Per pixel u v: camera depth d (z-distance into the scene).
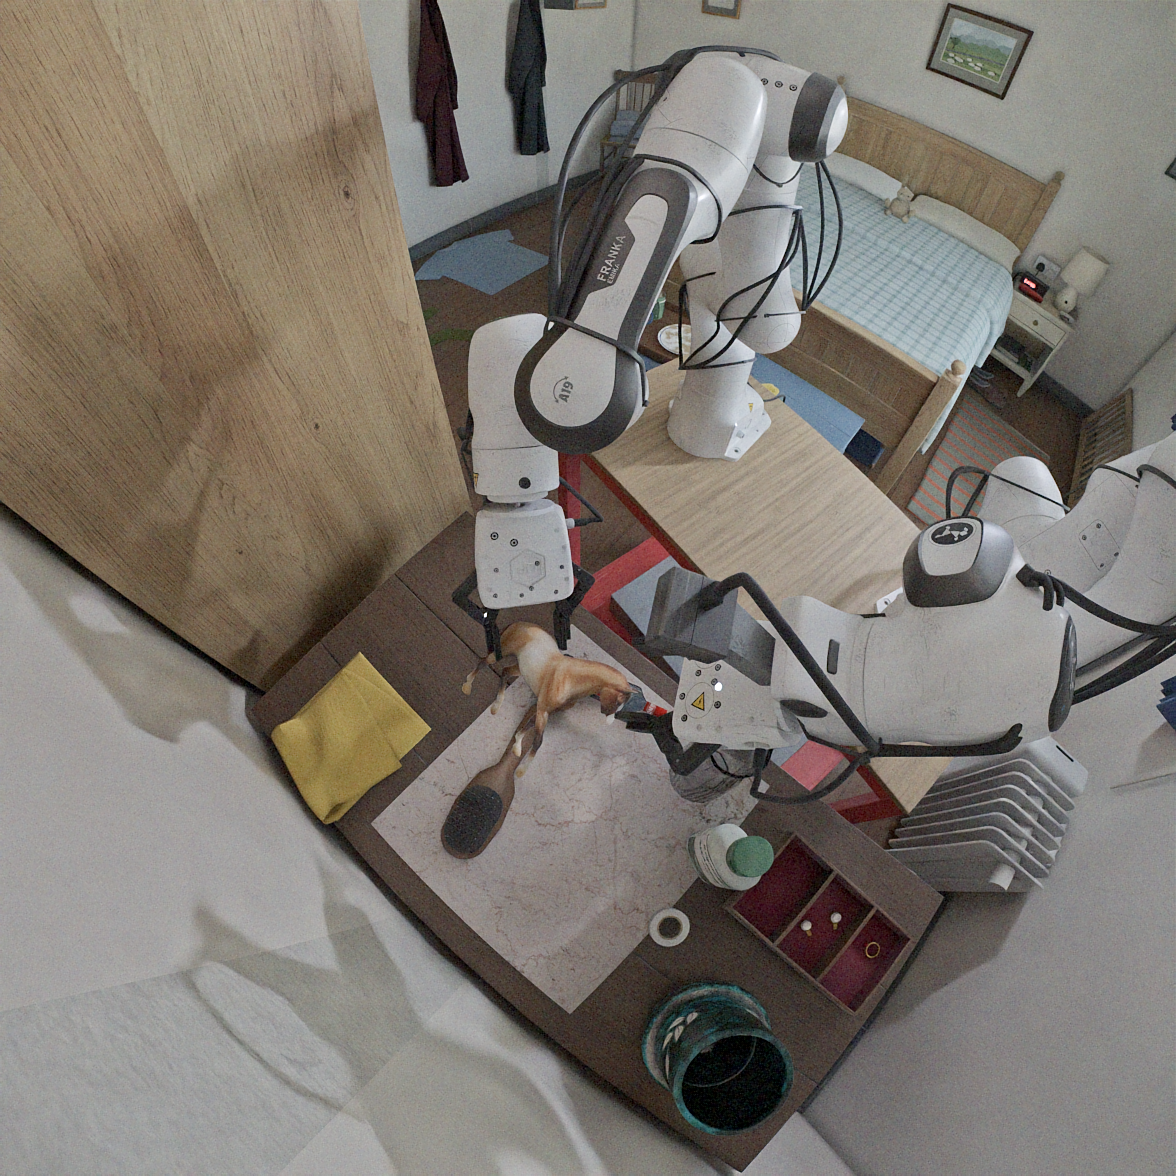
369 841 0.637
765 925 0.554
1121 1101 0.440
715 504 0.964
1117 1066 0.487
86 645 0.389
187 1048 0.169
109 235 0.301
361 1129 0.207
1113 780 0.973
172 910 0.249
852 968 0.521
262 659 0.828
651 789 0.679
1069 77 1.411
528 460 0.518
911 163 2.257
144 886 0.242
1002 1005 0.809
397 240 0.551
